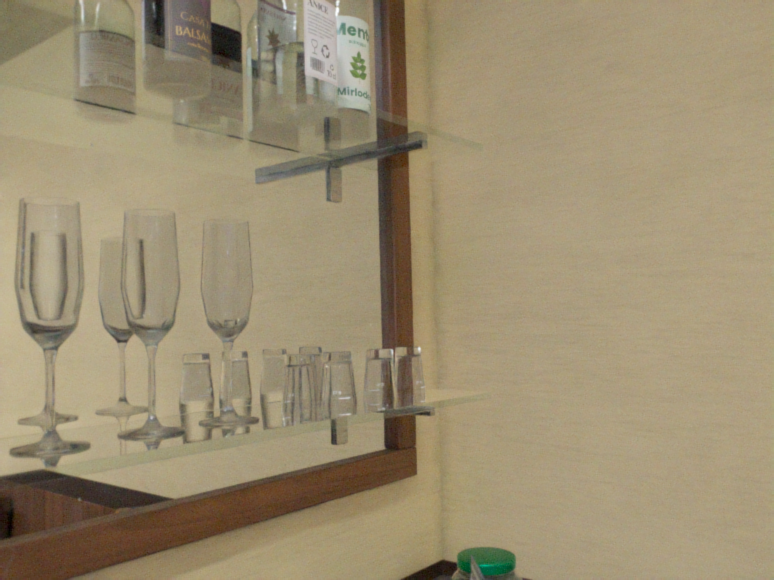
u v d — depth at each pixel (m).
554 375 1.082
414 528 1.148
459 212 1.195
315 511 0.980
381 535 1.084
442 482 1.207
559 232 1.081
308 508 0.970
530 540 1.102
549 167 1.094
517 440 1.119
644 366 0.997
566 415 1.069
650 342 0.993
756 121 0.914
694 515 0.952
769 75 0.905
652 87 0.998
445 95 1.218
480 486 1.160
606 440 1.030
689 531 0.956
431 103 1.236
